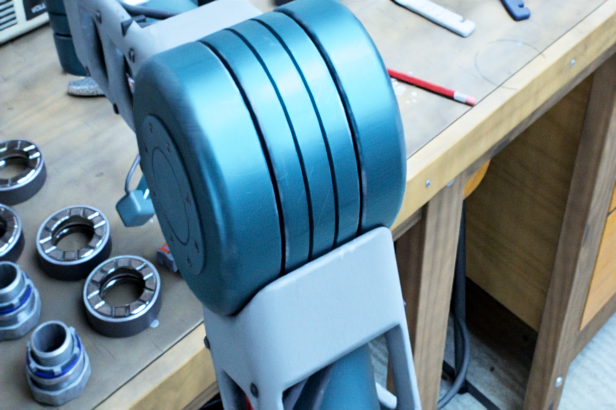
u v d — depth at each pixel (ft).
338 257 1.200
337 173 1.140
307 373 1.209
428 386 4.035
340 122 1.136
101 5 1.446
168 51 1.171
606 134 4.371
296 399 1.223
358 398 1.304
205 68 1.119
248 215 1.090
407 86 3.269
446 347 6.351
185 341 2.502
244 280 1.128
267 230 1.110
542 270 5.351
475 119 3.139
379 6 3.624
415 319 3.663
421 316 3.663
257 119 1.099
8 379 2.422
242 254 1.102
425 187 3.044
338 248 1.200
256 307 1.163
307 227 1.143
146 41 1.316
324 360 1.218
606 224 4.913
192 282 1.258
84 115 3.175
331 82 1.141
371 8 3.615
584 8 3.600
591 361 6.258
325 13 1.197
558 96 3.819
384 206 1.209
